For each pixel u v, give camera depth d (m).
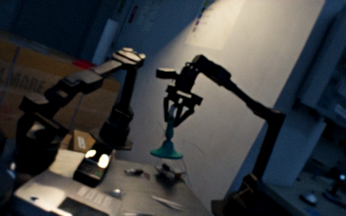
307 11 0.949
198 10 1.654
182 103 0.696
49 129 0.644
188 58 1.583
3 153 0.683
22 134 0.662
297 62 0.941
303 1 0.976
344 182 1.466
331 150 4.202
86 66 1.991
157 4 2.307
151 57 2.073
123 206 0.705
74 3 3.399
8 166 0.640
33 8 3.199
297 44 0.950
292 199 1.054
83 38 3.606
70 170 0.762
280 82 0.968
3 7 3.042
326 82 0.887
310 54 0.959
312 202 1.076
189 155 1.297
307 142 1.170
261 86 1.040
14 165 0.631
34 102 0.562
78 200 0.559
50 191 0.545
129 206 0.717
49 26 3.365
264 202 1.109
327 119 1.030
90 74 0.738
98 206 0.572
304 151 1.187
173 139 1.460
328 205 1.213
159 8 2.240
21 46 1.754
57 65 1.856
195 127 1.322
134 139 1.891
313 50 0.959
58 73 1.880
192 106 0.703
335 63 0.875
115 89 2.120
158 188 0.897
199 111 1.333
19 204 0.481
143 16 2.535
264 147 0.870
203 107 1.315
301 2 0.983
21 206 0.482
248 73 1.121
